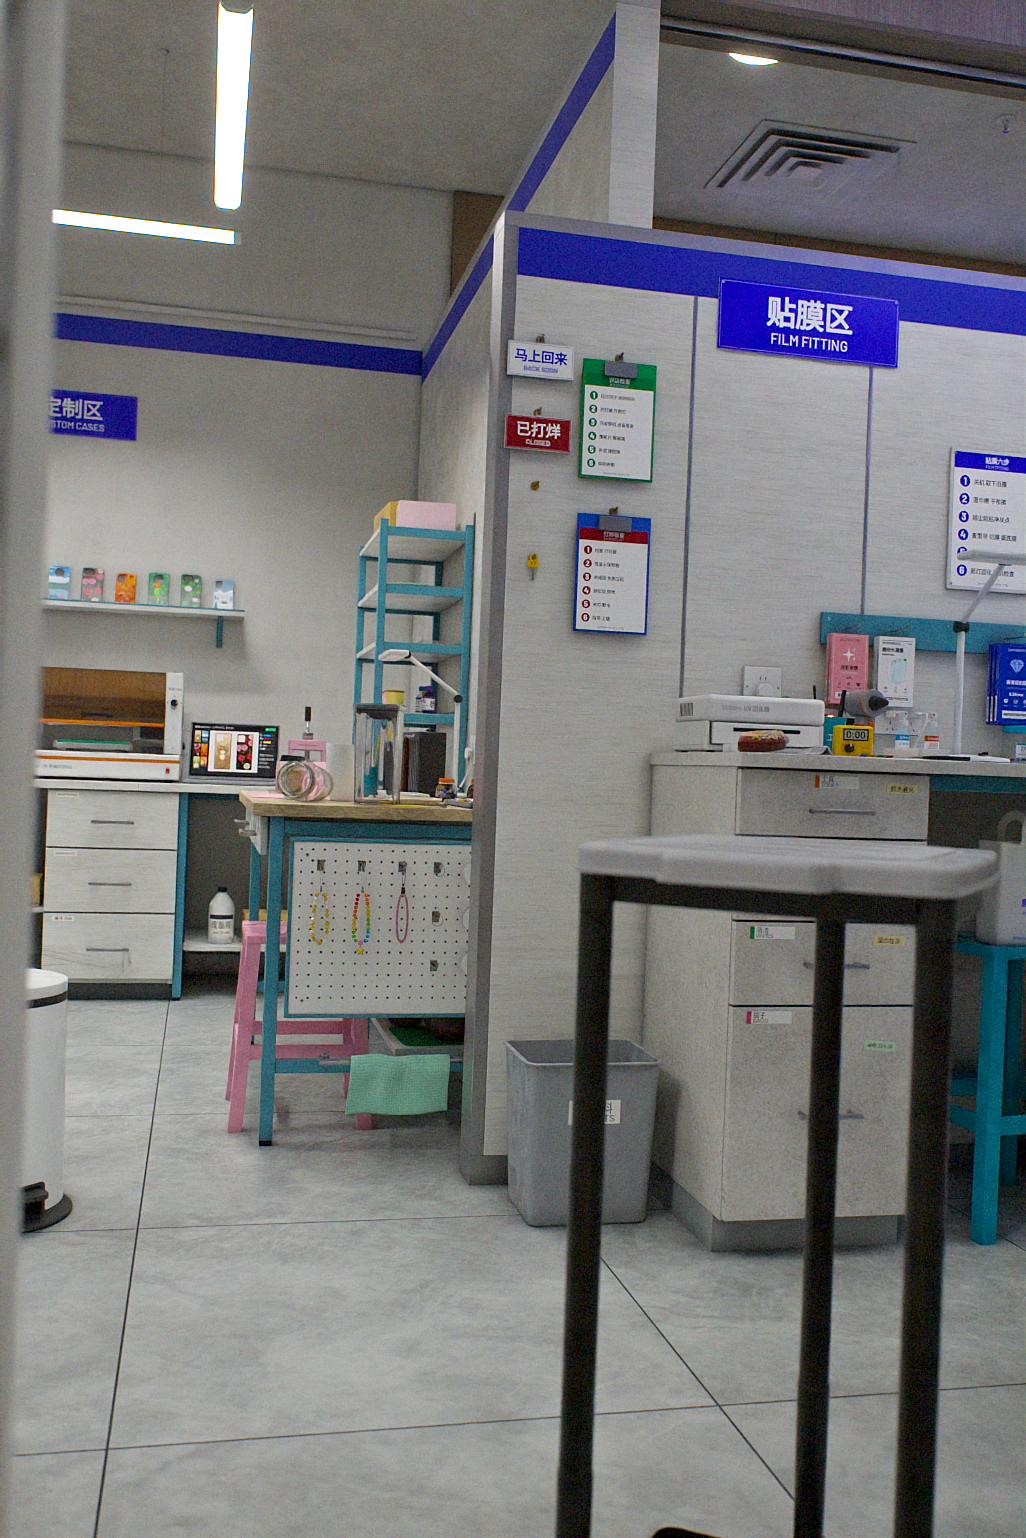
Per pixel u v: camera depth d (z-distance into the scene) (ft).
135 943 15.409
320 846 9.785
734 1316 7.058
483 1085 9.125
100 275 17.179
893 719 9.661
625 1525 5.058
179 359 17.400
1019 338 9.969
